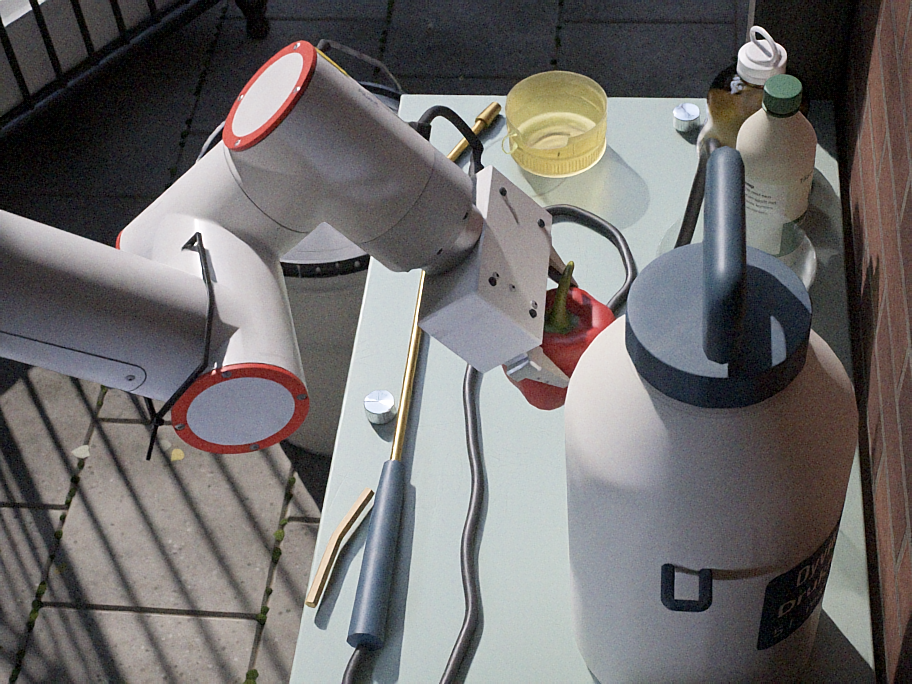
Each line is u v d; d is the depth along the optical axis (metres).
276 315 0.904
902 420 1.091
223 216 0.934
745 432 0.865
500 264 0.981
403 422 1.264
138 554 2.051
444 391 1.299
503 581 1.178
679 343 0.851
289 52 0.932
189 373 0.868
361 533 1.215
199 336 0.865
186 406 0.877
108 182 2.516
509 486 1.233
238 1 2.642
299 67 0.906
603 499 0.916
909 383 1.067
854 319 1.365
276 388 0.882
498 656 1.137
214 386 0.869
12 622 1.999
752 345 0.846
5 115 2.643
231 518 2.076
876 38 1.289
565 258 1.385
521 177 1.455
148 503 2.102
